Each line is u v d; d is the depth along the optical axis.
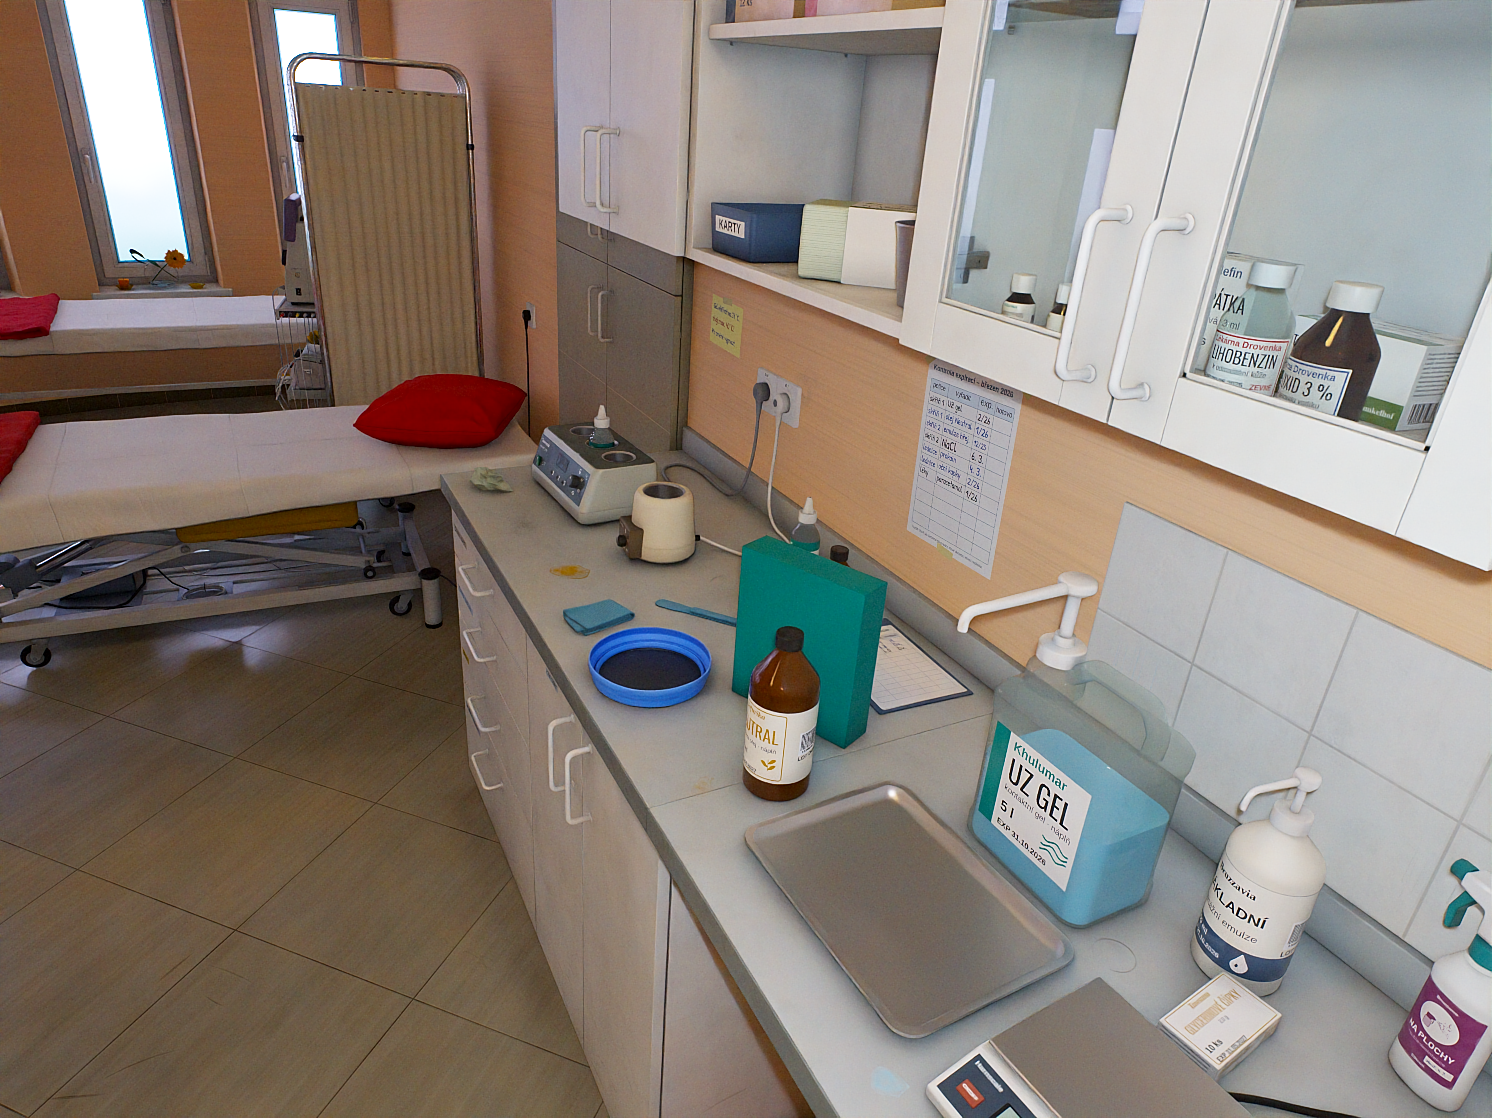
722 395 2.156
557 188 2.827
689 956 1.307
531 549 1.789
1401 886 0.957
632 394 2.527
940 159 0.939
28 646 2.862
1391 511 0.614
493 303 3.880
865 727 1.320
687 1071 1.412
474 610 2.076
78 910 2.086
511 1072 1.807
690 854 1.090
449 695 2.907
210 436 3.106
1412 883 0.947
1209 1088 0.824
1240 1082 0.874
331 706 2.817
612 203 1.720
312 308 3.784
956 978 0.954
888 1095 0.839
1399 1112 0.858
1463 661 0.877
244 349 5.337
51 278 4.732
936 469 1.516
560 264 2.904
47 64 4.433
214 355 5.277
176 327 4.109
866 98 1.522
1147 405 0.766
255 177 5.032
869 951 0.977
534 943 2.083
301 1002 1.914
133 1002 1.891
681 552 1.755
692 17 1.384
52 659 2.944
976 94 0.891
